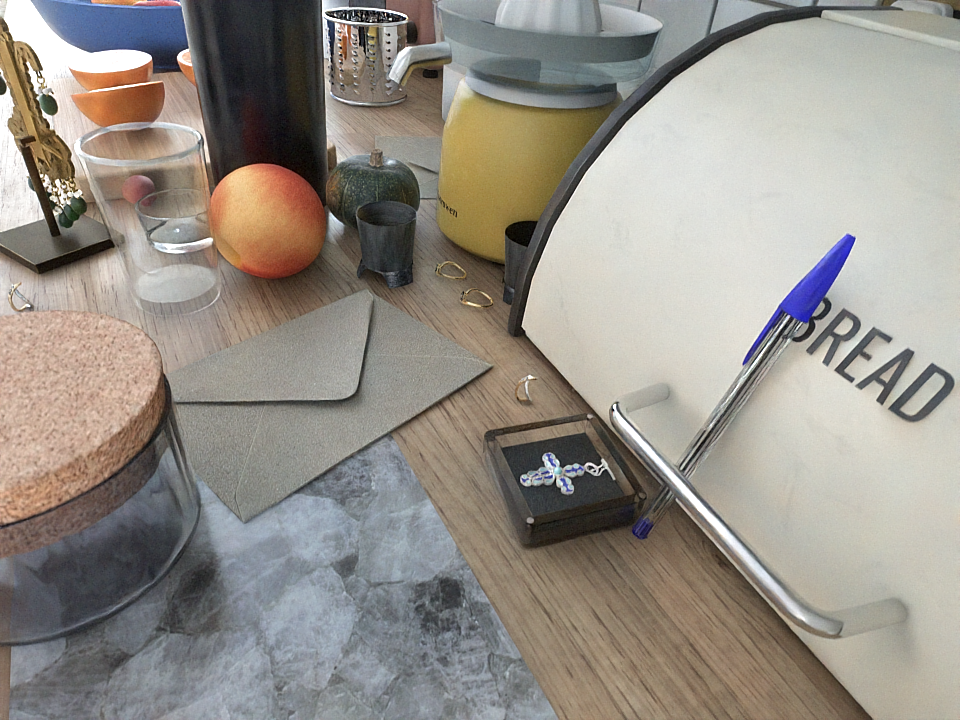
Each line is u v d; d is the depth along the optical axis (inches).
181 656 9.01
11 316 9.81
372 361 14.56
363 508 11.32
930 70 11.15
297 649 9.21
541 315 14.76
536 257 14.68
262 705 8.57
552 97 16.09
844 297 9.39
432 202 22.05
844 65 11.87
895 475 8.39
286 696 8.68
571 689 9.09
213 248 18.38
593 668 9.35
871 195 9.79
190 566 10.15
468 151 17.12
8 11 40.69
